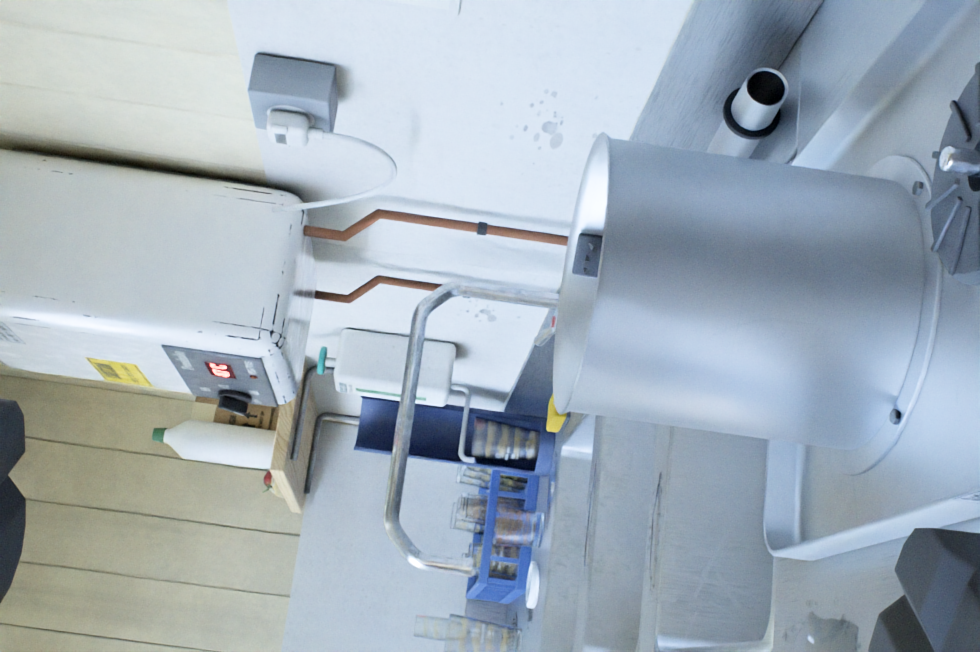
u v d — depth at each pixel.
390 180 1.312
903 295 0.664
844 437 0.713
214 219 1.449
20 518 0.096
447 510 2.859
